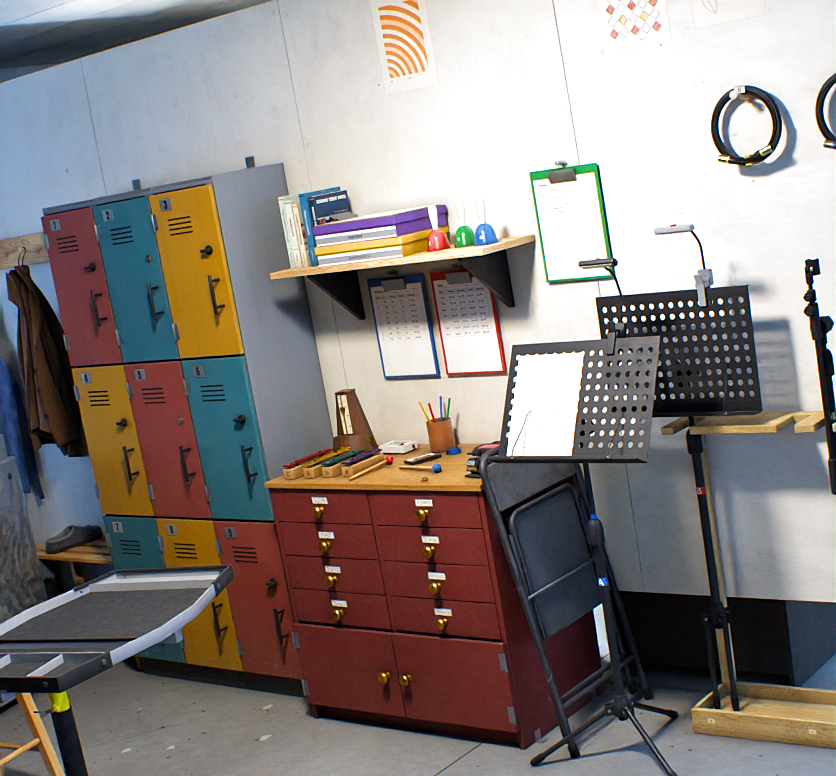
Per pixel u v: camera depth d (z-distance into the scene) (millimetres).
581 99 4113
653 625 4541
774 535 4056
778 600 4239
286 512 4614
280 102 4829
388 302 4721
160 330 4940
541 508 4240
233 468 4873
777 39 3703
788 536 4028
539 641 4095
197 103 5073
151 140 5264
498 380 4538
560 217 4234
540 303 4370
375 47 4527
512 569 4088
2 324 6106
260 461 4782
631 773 3940
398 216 4319
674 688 4472
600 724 4307
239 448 4831
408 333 4699
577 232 4210
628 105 4024
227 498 4928
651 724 4237
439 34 4364
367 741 4499
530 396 3990
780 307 3882
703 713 4084
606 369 3854
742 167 3854
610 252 4175
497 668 4190
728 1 3760
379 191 4655
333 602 4575
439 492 4194
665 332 3973
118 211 4933
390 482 4316
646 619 4553
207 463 4950
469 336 4548
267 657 4996
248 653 5055
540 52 4160
